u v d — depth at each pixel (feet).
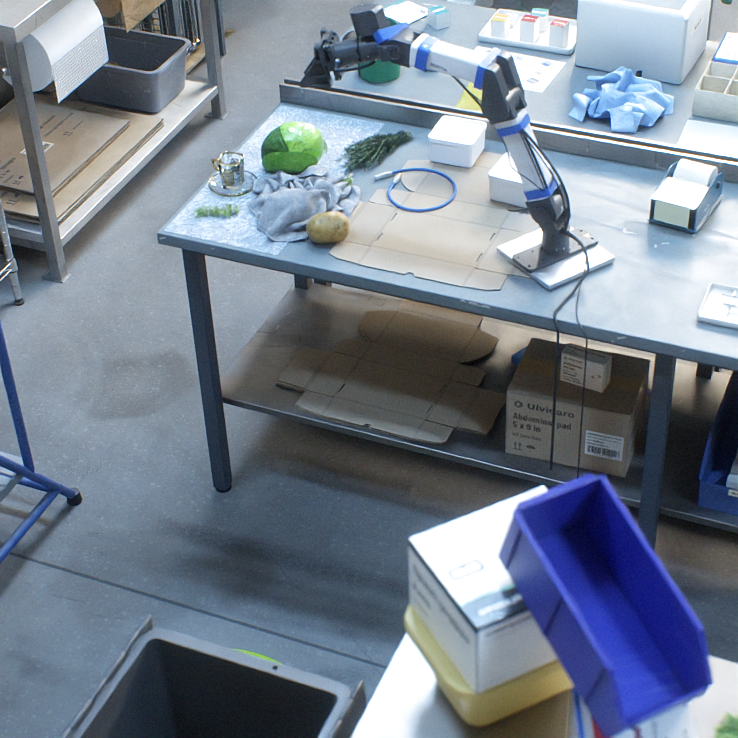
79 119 17.622
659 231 11.545
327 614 12.388
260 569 12.806
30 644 12.237
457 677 6.878
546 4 19.263
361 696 8.105
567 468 12.216
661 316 10.710
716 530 12.997
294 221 11.673
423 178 12.228
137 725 8.480
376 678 11.853
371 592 12.562
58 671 12.009
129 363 15.056
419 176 12.252
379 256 11.383
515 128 10.693
